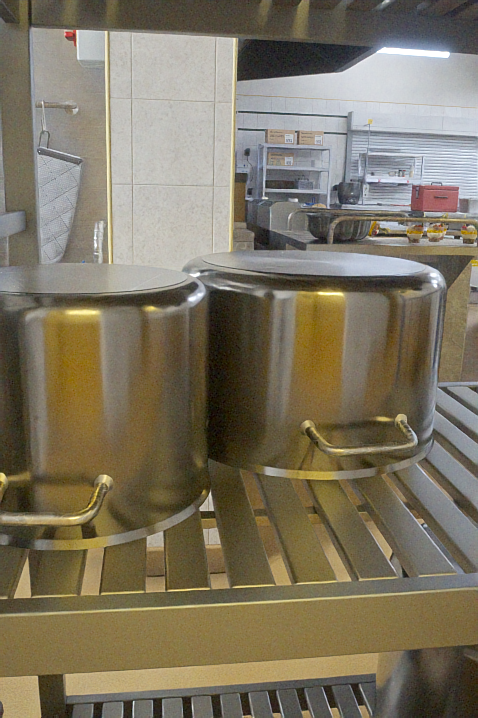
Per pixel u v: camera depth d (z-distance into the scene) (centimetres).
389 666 80.5
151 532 54.0
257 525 56.6
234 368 65.4
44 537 51.3
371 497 61.7
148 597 45.6
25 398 48.4
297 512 58.5
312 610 46.3
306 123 940.3
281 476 65.7
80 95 182.9
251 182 951.6
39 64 179.3
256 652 46.6
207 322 57.4
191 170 161.1
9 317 47.0
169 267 166.5
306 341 62.1
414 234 251.2
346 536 54.6
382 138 956.2
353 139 951.1
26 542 51.4
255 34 81.9
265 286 62.3
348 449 60.5
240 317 63.8
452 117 942.9
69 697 105.1
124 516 52.5
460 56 945.0
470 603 48.0
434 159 974.3
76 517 46.7
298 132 911.4
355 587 47.5
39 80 180.4
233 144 160.6
